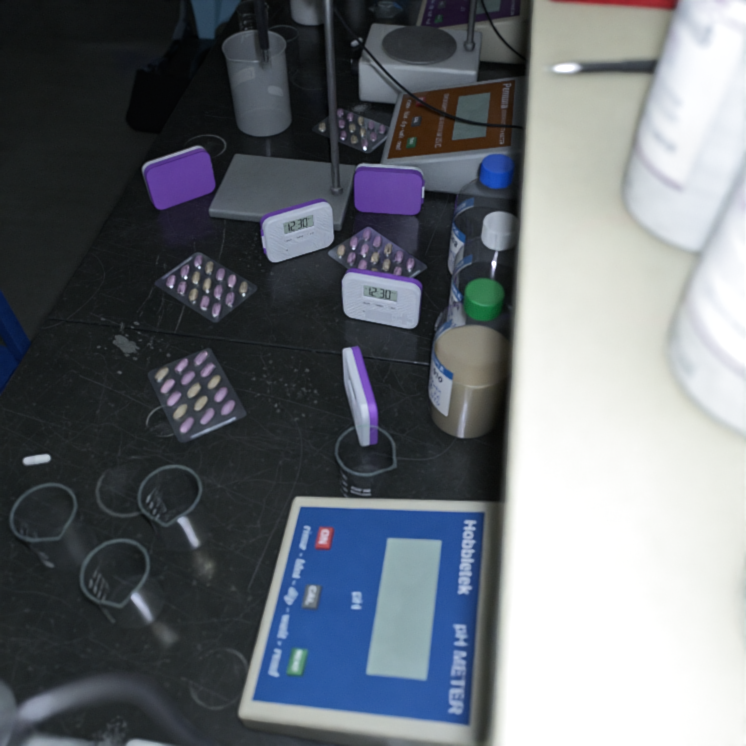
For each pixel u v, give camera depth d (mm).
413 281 782
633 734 196
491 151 920
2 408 757
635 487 245
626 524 236
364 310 822
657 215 316
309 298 859
